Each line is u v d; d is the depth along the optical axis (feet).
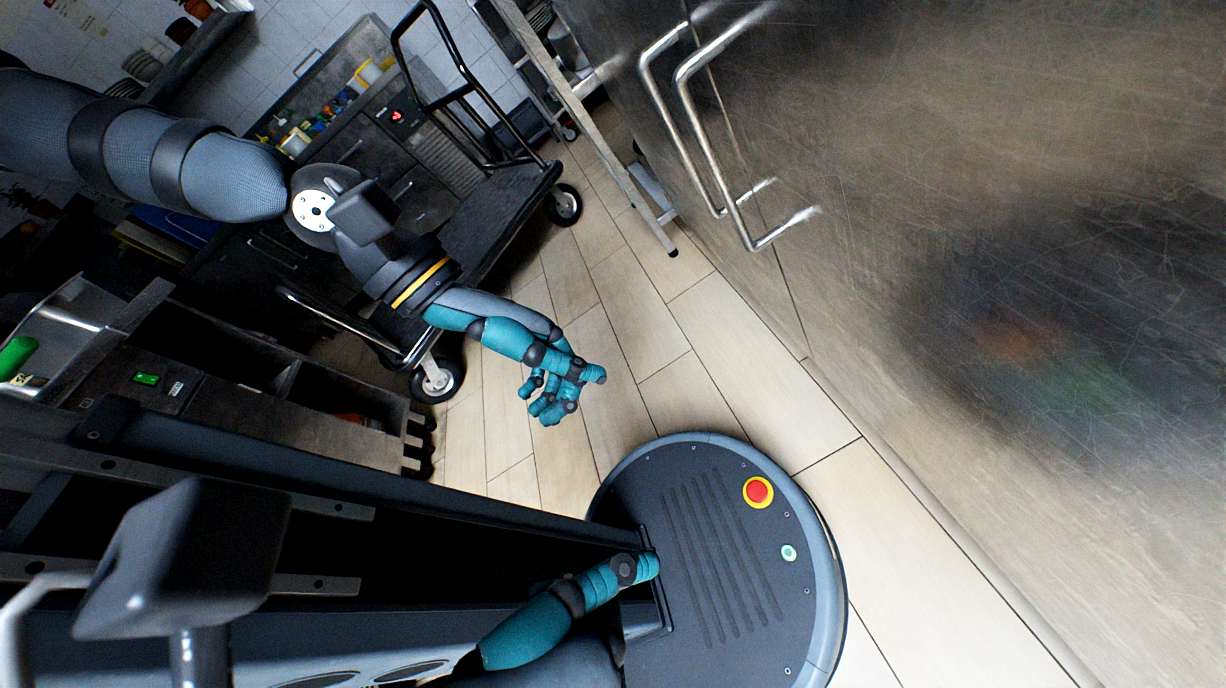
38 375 2.662
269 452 0.844
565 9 2.274
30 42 5.956
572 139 7.937
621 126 7.160
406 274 0.858
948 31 0.411
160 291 2.913
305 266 7.491
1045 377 0.613
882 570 2.044
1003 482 0.999
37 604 0.492
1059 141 0.380
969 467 1.151
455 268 0.940
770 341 3.156
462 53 7.977
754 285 2.548
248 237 6.840
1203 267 0.333
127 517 0.248
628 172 4.983
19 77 0.632
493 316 0.950
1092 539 0.773
